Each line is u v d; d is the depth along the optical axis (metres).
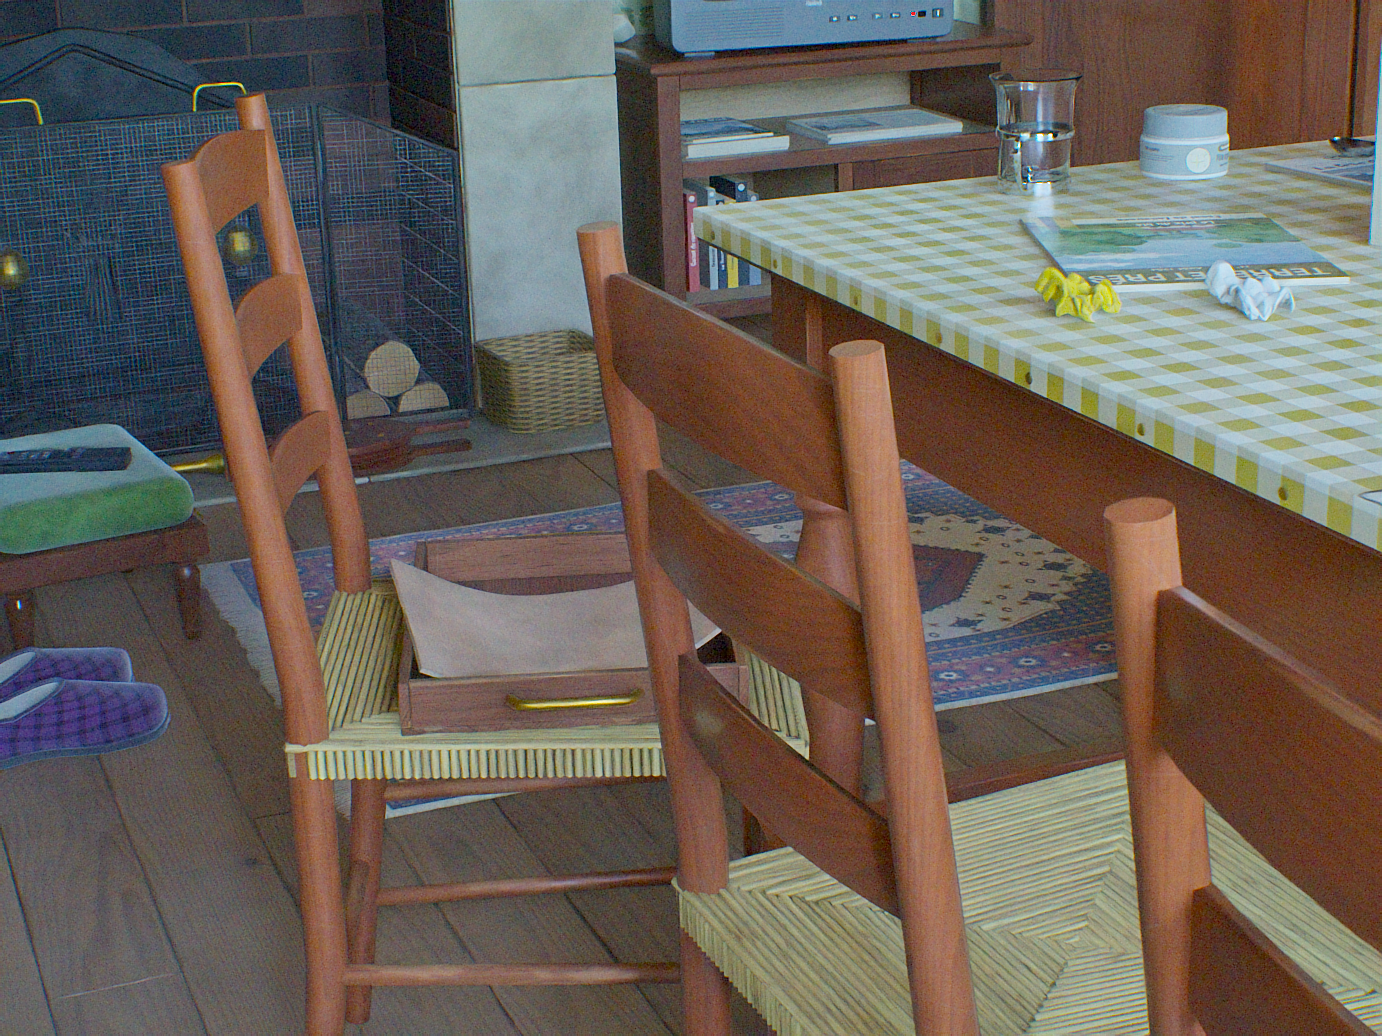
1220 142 2.224
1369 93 5.273
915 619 1.120
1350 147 2.299
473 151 4.148
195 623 3.238
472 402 4.167
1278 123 5.149
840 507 1.122
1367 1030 0.762
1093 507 1.678
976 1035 1.207
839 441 1.112
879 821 1.218
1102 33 4.934
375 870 2.189
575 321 4.315
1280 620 1.481
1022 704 2.934
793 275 1.979
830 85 4.893
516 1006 2.264
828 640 1.186
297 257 2.004
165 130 4.376
